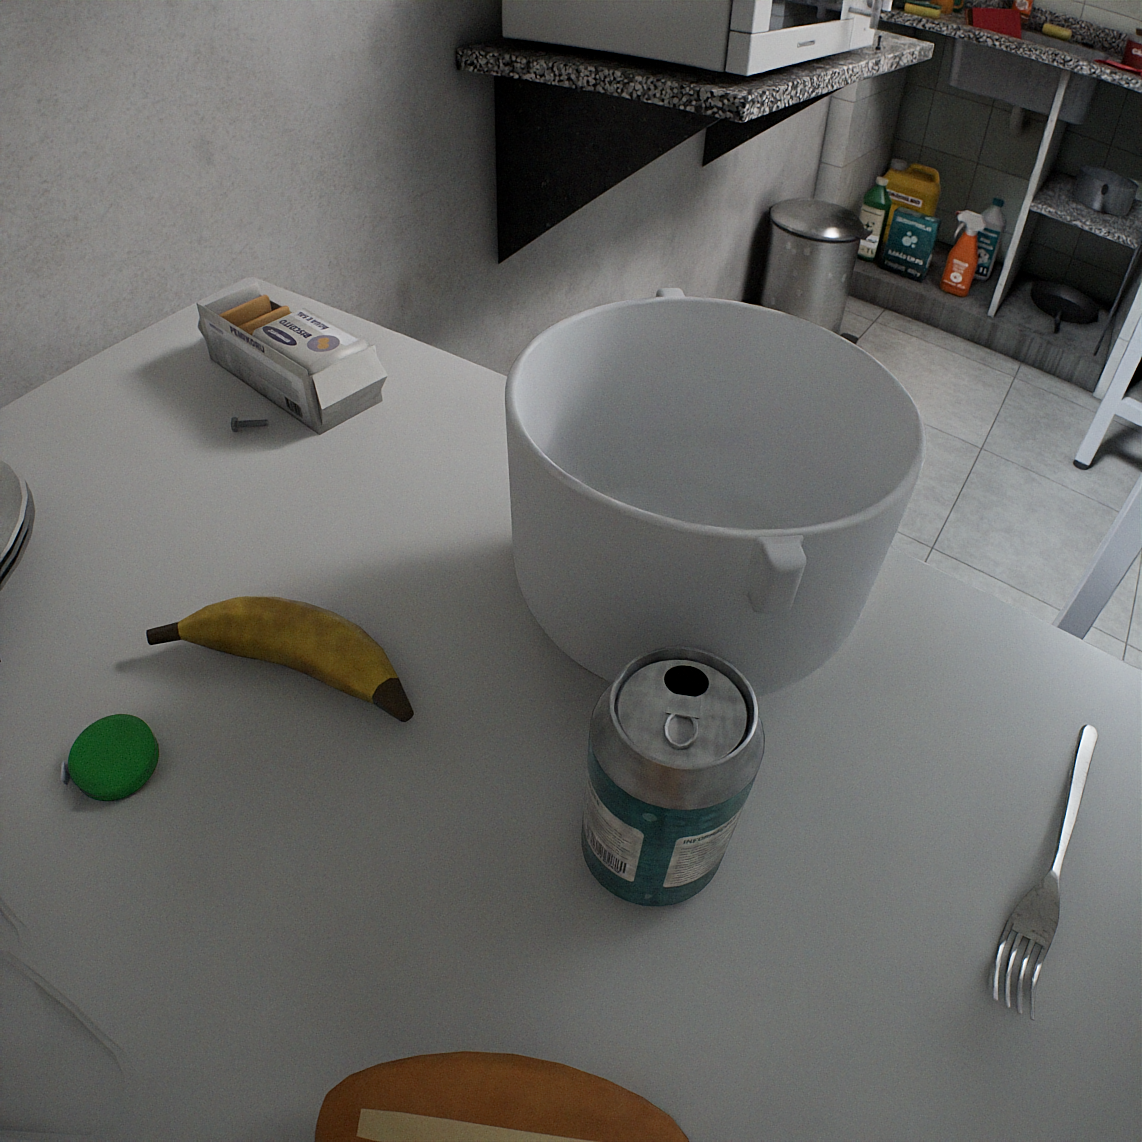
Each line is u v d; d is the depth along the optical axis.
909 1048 0.306
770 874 0.367
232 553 0.510
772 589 0.307
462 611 0.480
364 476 0.567
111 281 0.739
